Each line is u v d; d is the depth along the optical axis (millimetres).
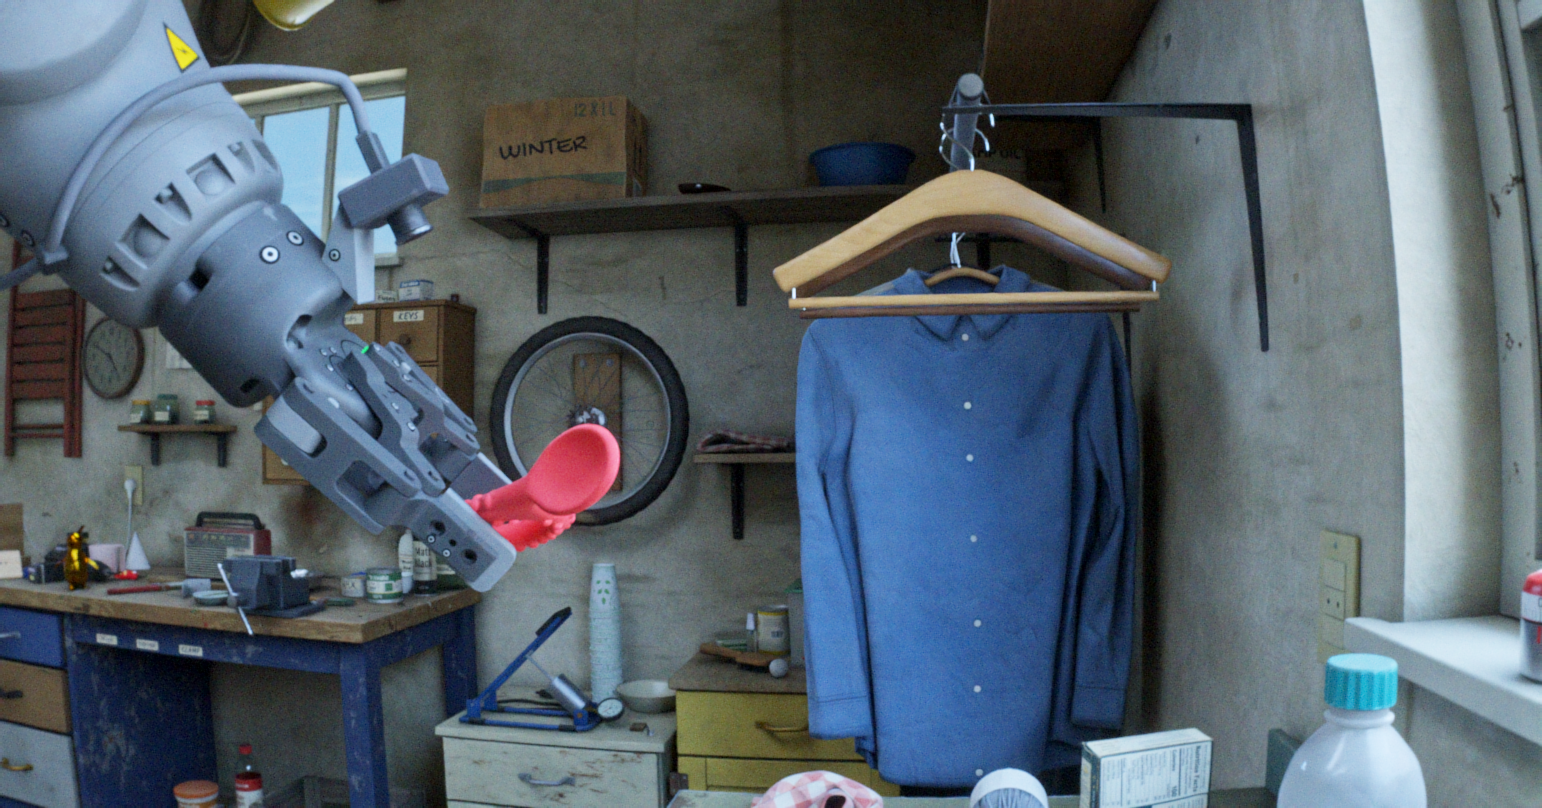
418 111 2564
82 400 2690
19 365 2703
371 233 384
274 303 343
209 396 2617
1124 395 1366
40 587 2067
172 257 331
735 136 2439
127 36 309
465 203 2530
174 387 2638
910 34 2392
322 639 1892
